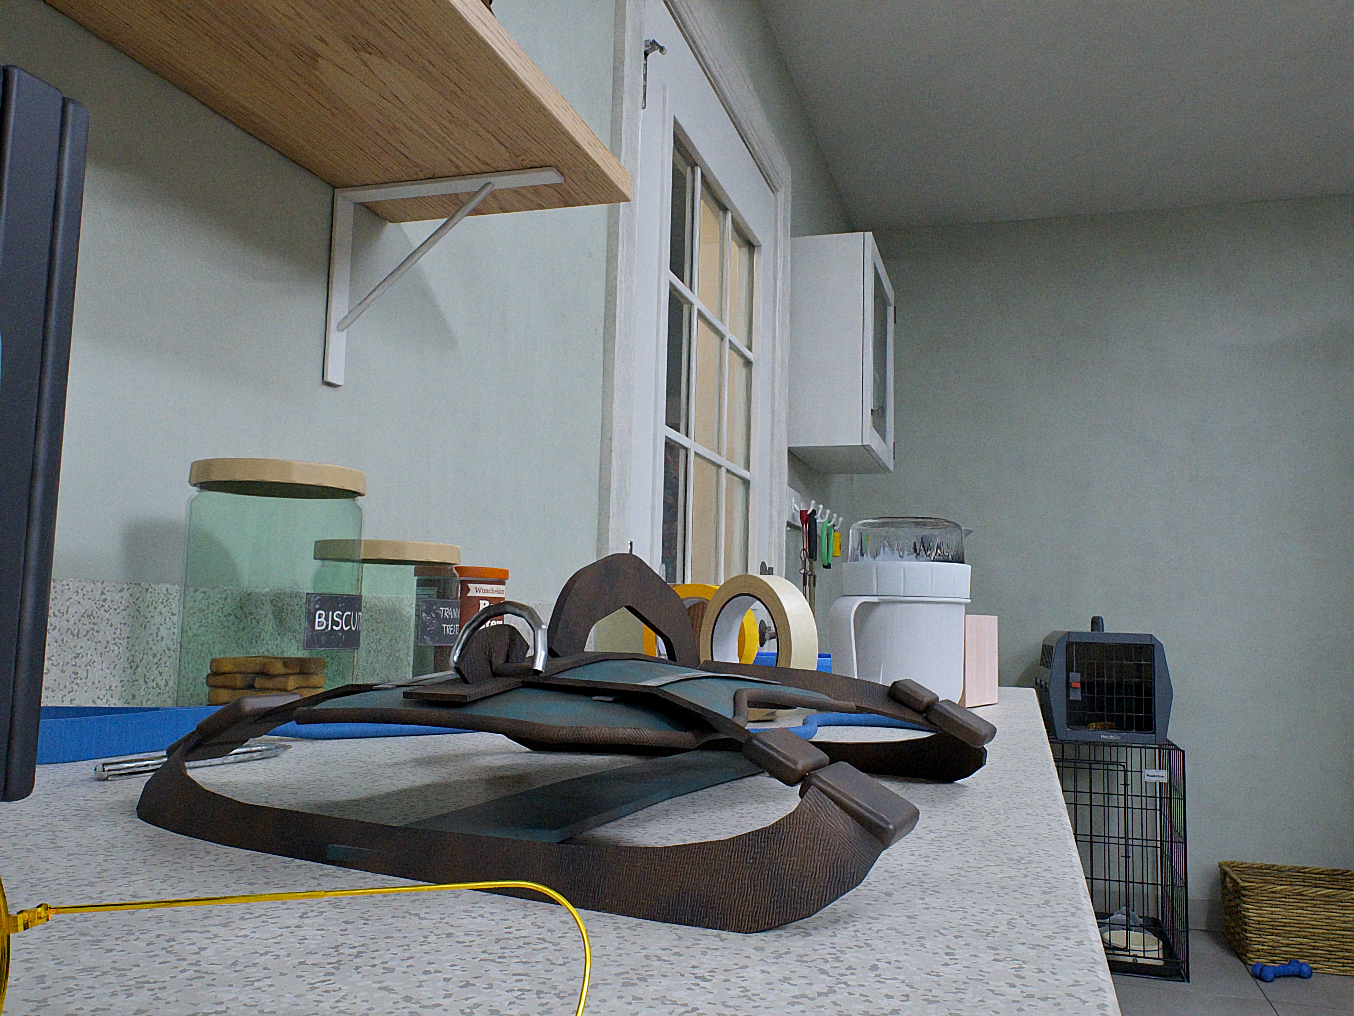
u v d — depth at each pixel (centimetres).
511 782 49.8
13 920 17.9
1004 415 394.7
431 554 81.4
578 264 152.6
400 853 32.1
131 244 75.5
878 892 31.4
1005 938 27.1
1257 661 362.8
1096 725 347.8
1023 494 390.0
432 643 81.0
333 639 68.9
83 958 23.8
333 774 50.8
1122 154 342.6
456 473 119.1
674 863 28.4
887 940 26.7
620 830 39.4
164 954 24.2
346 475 70.5
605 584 44.7
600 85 161.0
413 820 40.2
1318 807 353.3
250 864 32.8
